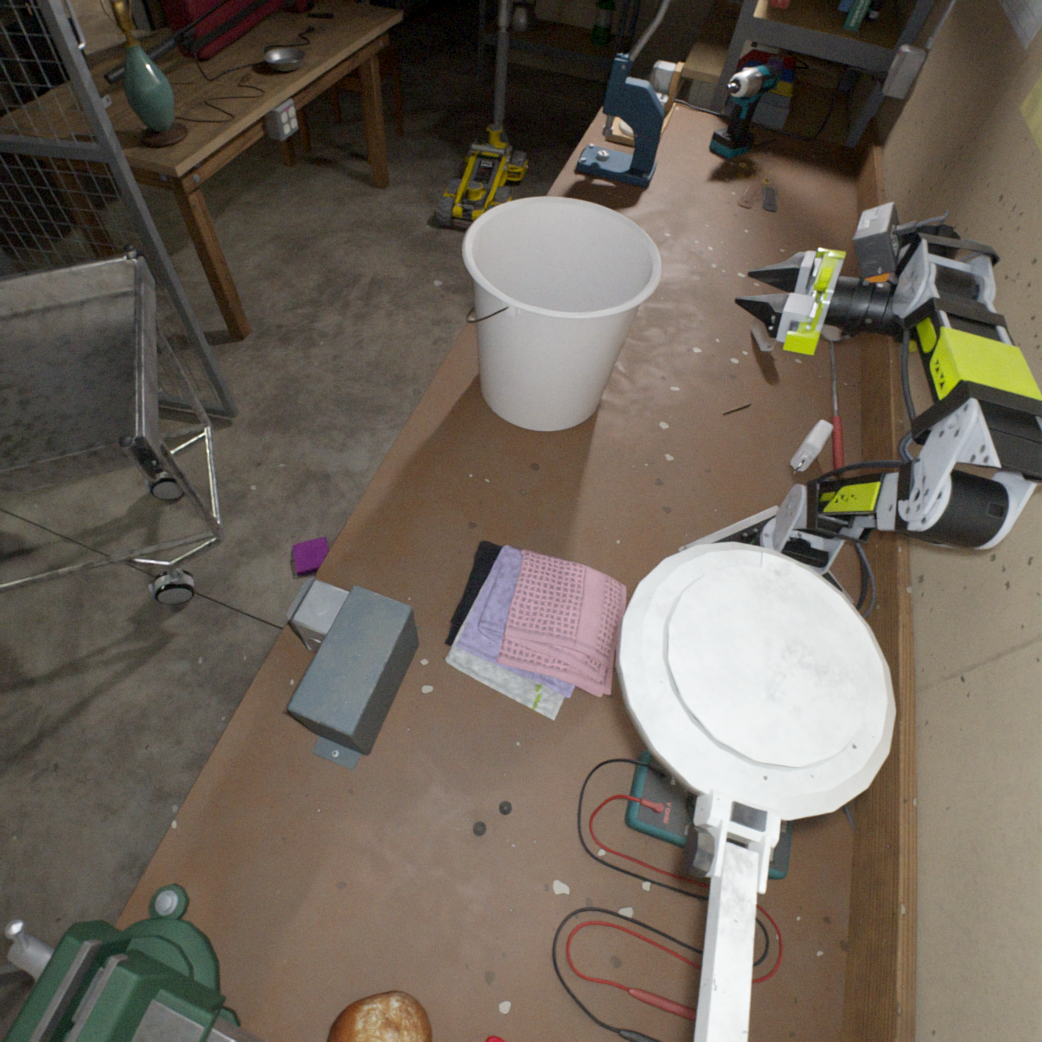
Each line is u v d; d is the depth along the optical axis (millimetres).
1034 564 549
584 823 641
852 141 1658
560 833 634
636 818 614
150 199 2786
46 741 1430
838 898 614
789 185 1471
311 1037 518
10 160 2935
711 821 322
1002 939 440
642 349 1078
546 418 918
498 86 2698
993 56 963
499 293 726
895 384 946
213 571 1731
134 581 1693
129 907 561
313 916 573
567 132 3438
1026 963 412
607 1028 536
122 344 1275
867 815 637
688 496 901
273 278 2501
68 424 1142
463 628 734
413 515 847
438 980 552
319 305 2422
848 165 1566
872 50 1477
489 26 3562
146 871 580
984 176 880
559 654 697
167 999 449
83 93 1140
